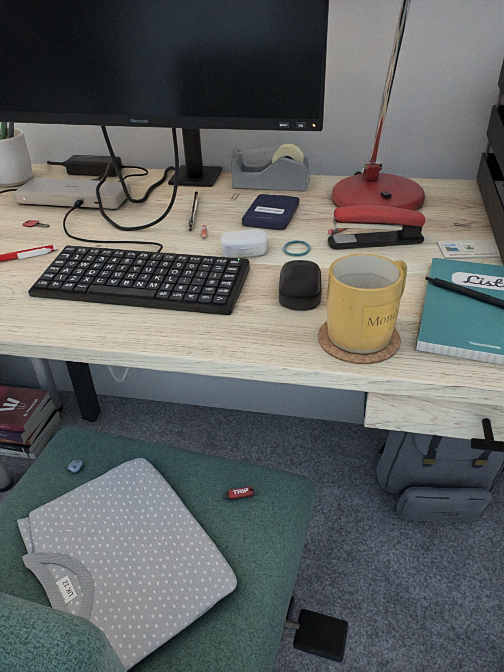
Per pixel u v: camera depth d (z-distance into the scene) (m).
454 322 0.695
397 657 1.094
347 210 0.860
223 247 0.864
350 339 0.655
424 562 1.246
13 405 1.528
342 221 0.858
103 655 0.273
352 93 1.077
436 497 1.239
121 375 1.654
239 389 1.595
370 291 0.610
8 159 1.102
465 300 0.733
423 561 1.248
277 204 0.995
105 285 0.800
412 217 0.863
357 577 1.223
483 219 0.947
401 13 0.836
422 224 0.869
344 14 1.004
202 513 0.806
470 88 1.035
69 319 0.756
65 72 0.820
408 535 1.299
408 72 1.038
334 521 1.335
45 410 1.559
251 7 0.724
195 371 0.691
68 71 0.818
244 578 0.726
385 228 0.877
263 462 1.484
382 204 0.967
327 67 1.059
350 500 1.380
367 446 1.515
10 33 0.803
